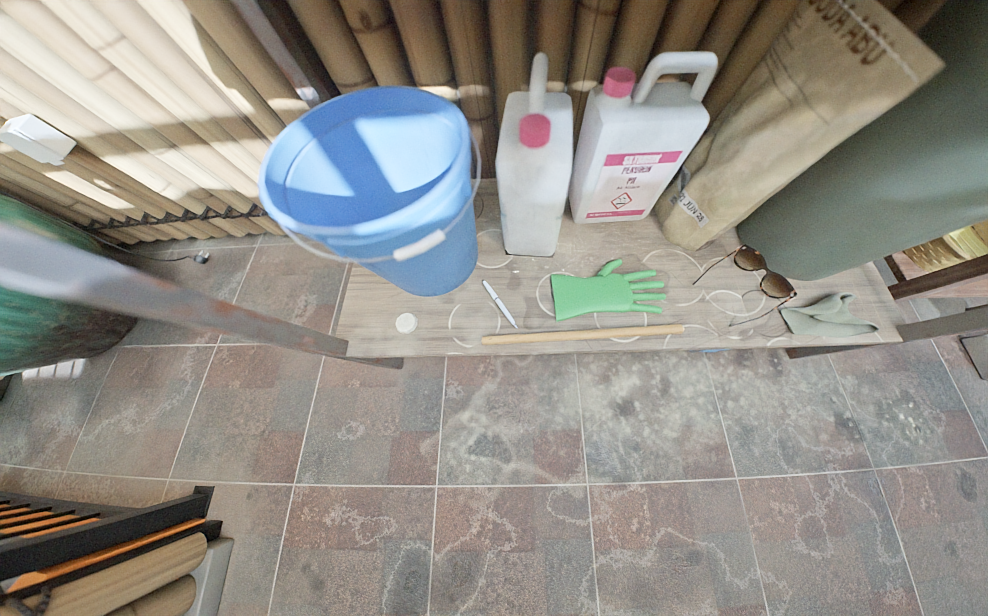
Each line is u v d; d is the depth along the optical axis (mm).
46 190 604
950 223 303
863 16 242
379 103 363
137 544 456
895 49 219
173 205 698
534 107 312
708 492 579
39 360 580
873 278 507
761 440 614
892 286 531
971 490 553
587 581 527
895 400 636
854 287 500
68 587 332
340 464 618
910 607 482
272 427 652
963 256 466
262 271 828
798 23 304
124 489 600
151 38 353
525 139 303
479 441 631
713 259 530
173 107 448
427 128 390
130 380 704
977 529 524
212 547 523
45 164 534
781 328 473
